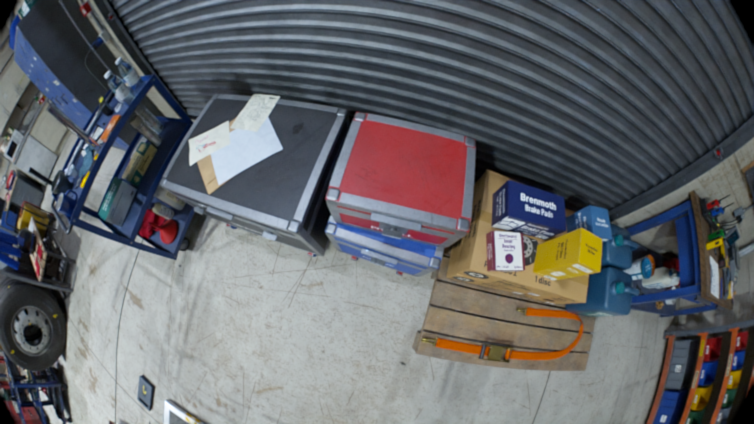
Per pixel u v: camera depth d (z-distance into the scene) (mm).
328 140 844
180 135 978
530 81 741
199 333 1133
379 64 911
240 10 726
